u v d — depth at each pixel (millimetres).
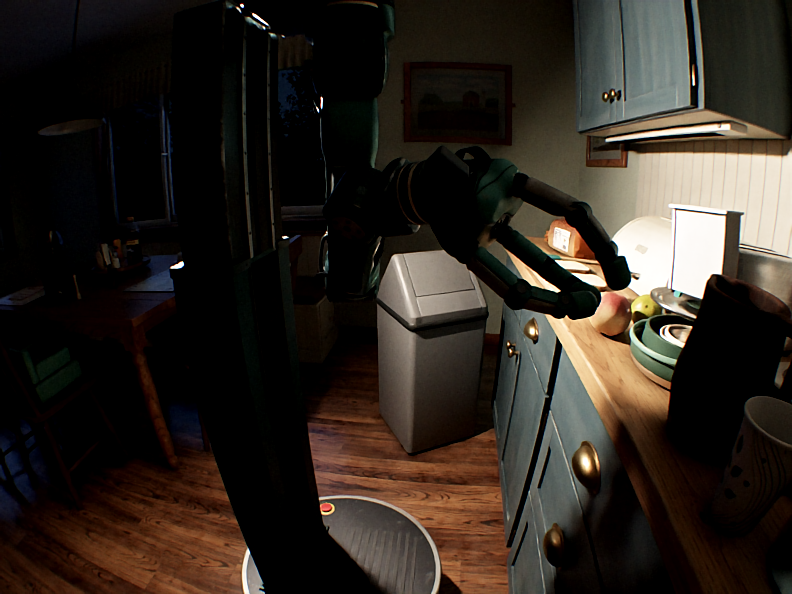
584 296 281
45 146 2633
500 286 290
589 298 280
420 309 1463
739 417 287
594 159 1901
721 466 310
